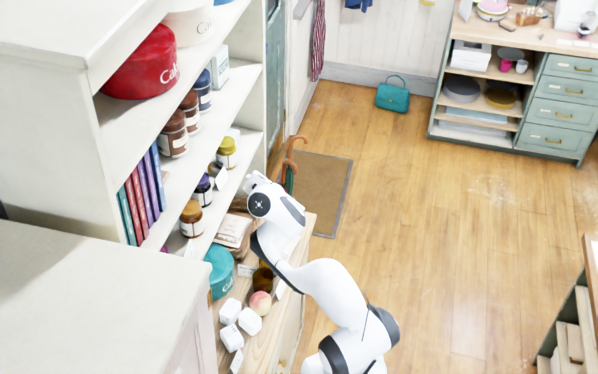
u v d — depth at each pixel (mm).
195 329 1174
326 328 3235
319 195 3975
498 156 4371
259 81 2177
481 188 4111
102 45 970
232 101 1942
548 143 4206
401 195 4025
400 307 3357
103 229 1247
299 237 2468
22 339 1016
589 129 4059
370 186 4077
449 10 4420
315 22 4256
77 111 1046
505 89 4339
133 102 1403
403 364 3100
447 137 4441
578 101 3947
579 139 4131
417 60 4735
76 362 988
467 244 3727
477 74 4009
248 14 2013
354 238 3721
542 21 3973
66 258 1144
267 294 2190
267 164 3988
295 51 3984
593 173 4275
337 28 4720
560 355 2736
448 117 4289
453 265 3598
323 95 4852
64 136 1094
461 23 3921
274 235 1687
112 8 1048
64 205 1224
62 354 998
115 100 1406
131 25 1137
